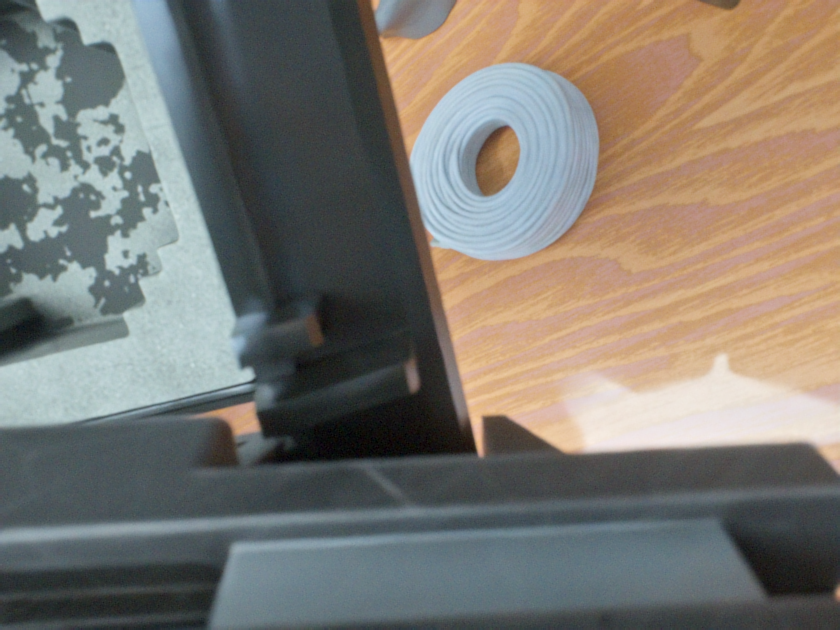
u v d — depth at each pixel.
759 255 0.473
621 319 0.534
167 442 0.062
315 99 0.087
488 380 0.611
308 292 0.092
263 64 0.084
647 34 0.533
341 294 0.093
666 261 0.514
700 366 0.494
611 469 0.056
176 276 0.266
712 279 0.492
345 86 0.088
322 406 0.080
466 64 0.645
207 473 0.058
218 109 0.084
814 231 0.452
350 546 0.053
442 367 0.100
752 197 0.478
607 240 0.545
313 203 0.089
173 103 0.080
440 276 0.652
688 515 0.053
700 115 0.503
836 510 0.053
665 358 0.510
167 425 0.065
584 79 0.565
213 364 0.276
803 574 0.057
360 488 0.055
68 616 0.057
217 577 0.059
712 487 0.053
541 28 0.594
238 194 0.083
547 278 0.578
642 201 0.528
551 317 0.573
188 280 0.266
